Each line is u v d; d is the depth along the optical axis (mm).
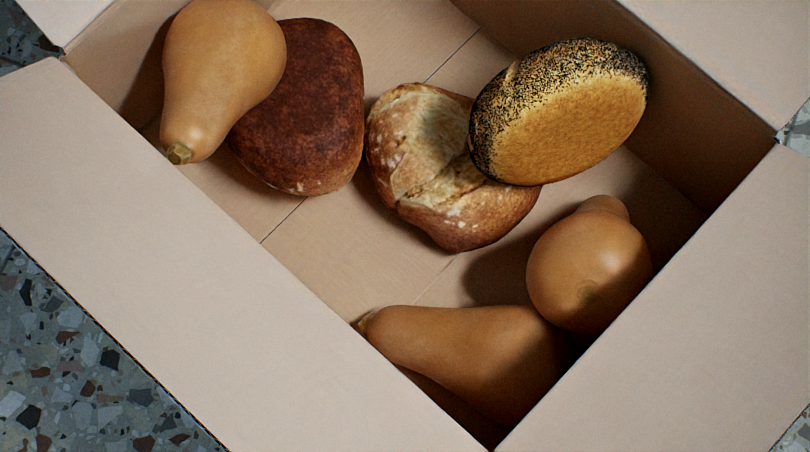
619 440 730
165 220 765
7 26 992
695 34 815
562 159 863
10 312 930
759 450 701
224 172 953
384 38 982
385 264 937
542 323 859
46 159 759
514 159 845
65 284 708
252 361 725
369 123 925
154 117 966
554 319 847
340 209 948
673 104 867
